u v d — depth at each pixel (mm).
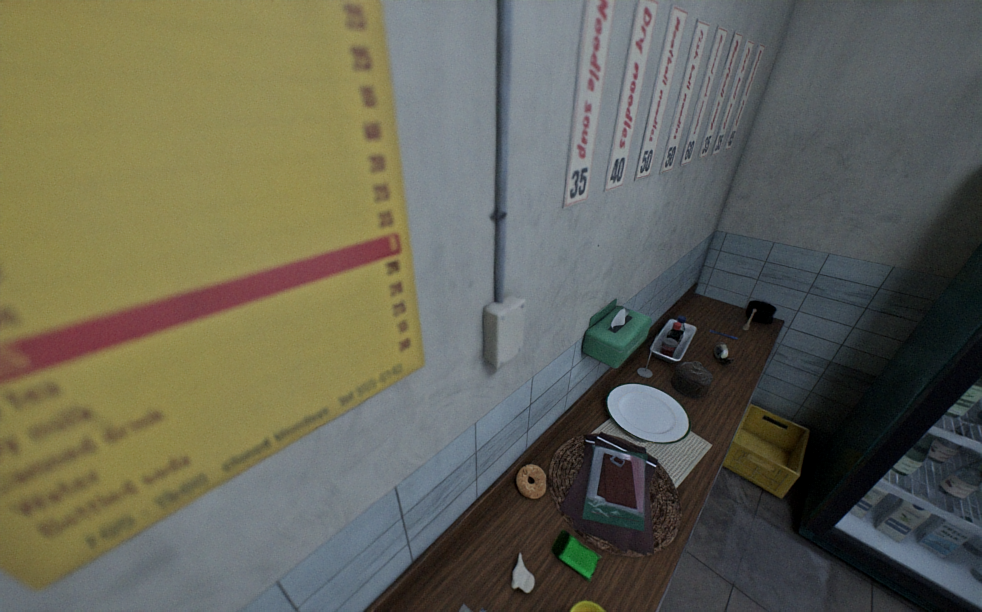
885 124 1297
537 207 623
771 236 1655
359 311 430
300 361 398
